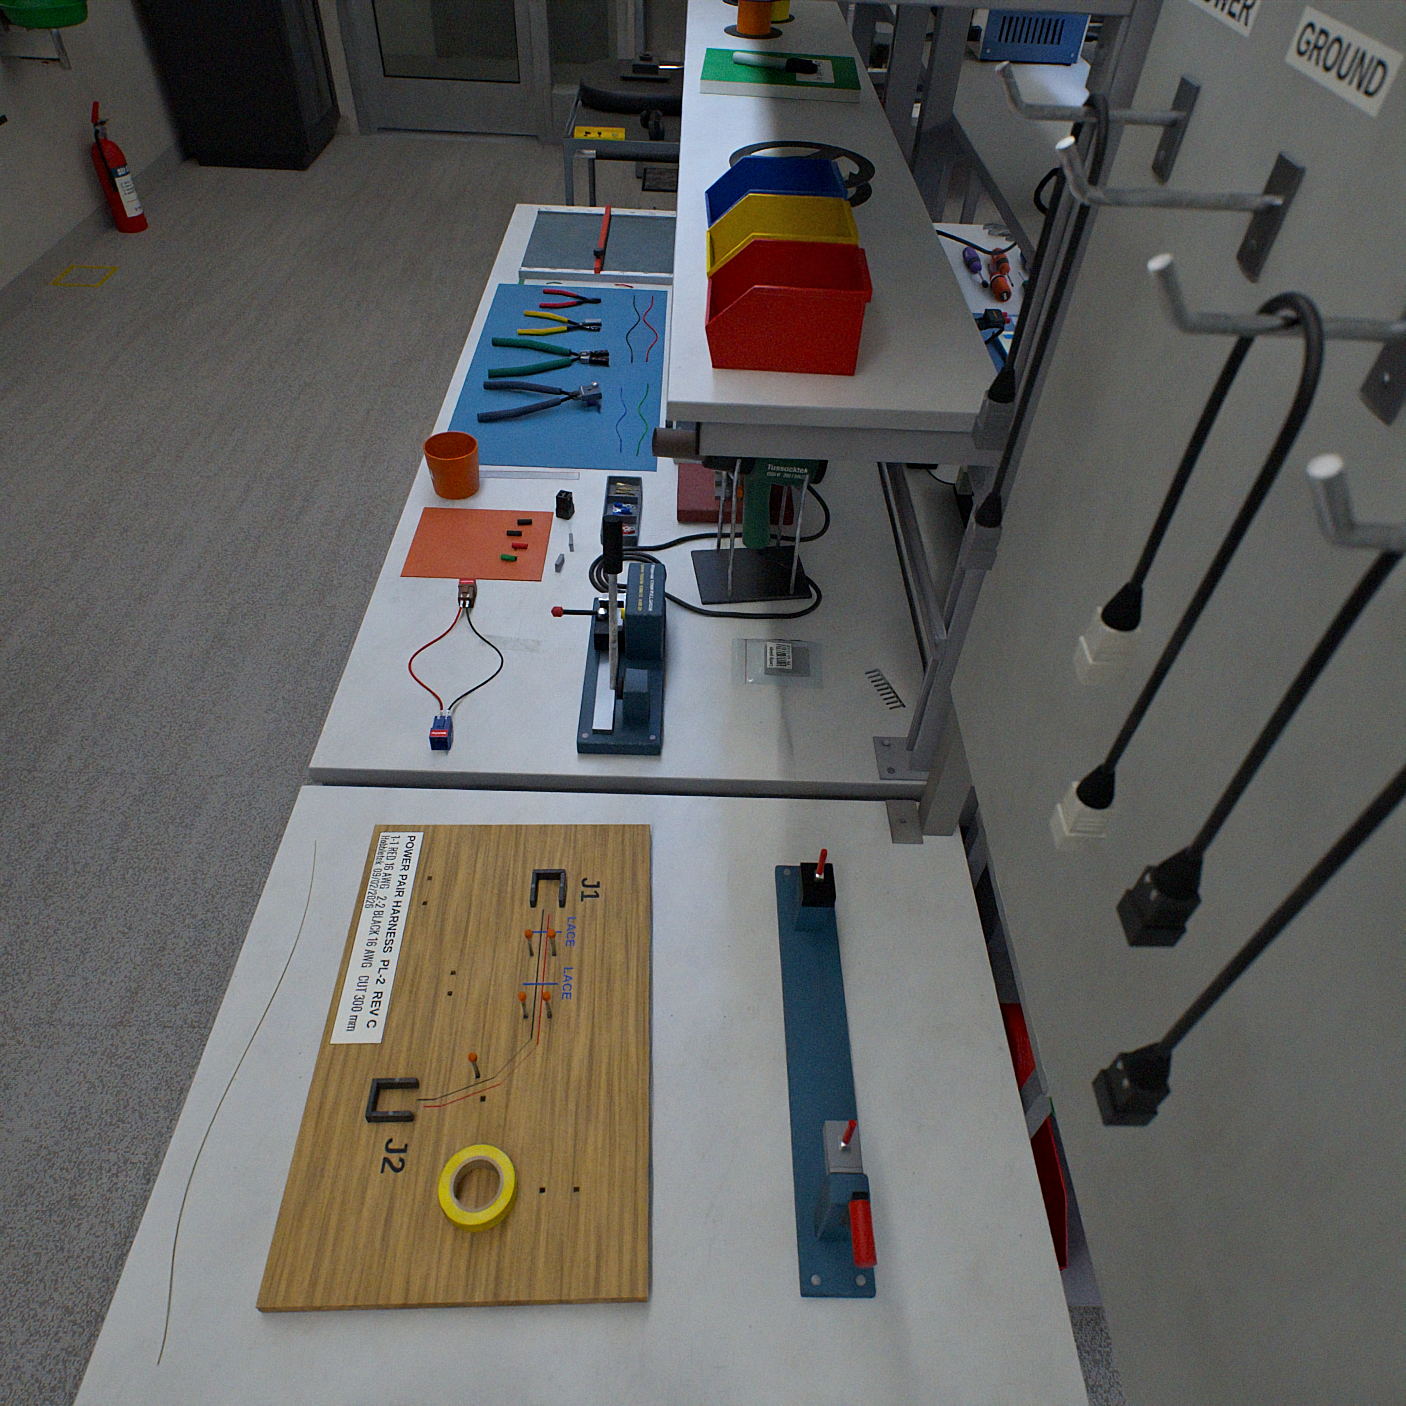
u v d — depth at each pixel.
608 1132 0.859
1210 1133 0.503
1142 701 0.481
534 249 2.212
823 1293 0.785
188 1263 0.790
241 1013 0.939
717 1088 0.908
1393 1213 0.376
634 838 1.080
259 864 2.116
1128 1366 0.582
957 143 1.493
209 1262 0.792
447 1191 0.802
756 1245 0.817
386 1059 0.896
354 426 3.365
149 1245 0.798
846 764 1.193
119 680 2.480
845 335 0.850
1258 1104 0.463
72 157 4.167
